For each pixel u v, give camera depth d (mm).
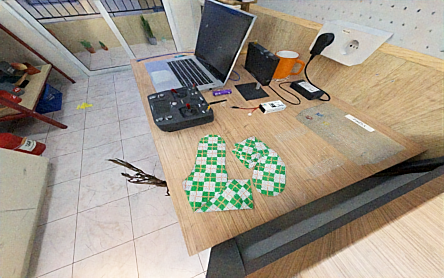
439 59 264
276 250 187
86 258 729
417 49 281
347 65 358
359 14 329
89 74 1832
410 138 348
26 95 1157
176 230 798
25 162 865
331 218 268
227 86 500
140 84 516
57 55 1516
